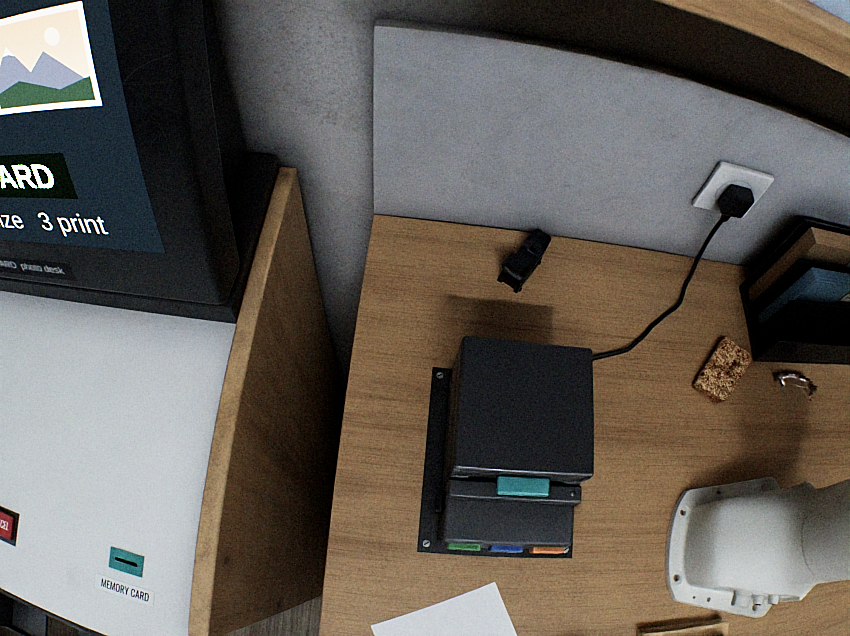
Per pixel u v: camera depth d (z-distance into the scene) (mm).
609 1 424
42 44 283
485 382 504
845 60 180
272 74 533
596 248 734
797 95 471
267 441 617
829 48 177
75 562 413
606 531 566
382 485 572
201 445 488
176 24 296
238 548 501
